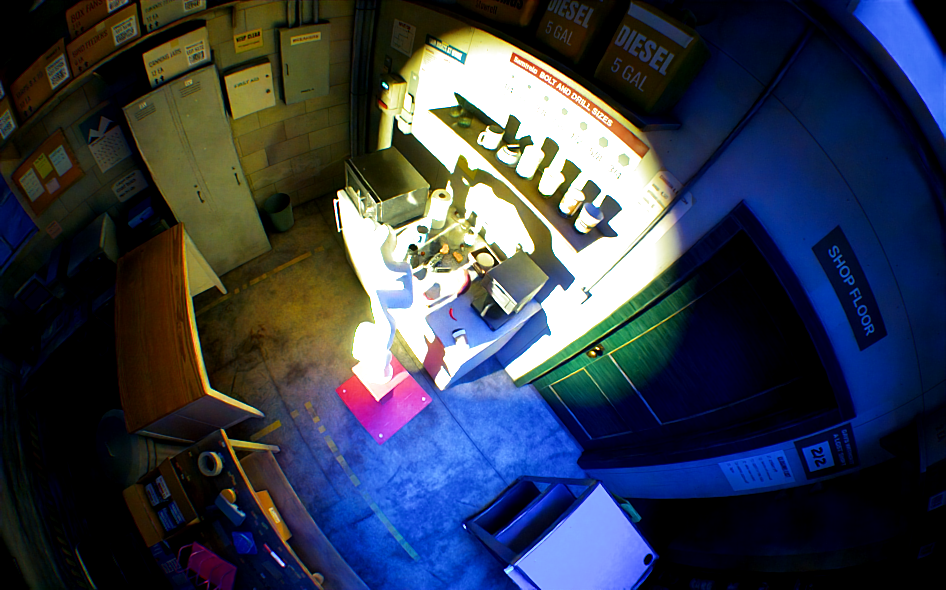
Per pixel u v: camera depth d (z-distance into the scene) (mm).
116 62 513
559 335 1757
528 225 1549
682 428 1375
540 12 621
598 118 962
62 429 820
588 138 1042
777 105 447
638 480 1705
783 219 592
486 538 1319
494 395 2371
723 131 636
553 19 585
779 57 355
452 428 2165
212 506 817
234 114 1468
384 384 1518
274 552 839
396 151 1813
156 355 1023
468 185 1771
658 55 461
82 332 974
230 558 739
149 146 958
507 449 2180
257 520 889
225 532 798
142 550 824
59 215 693
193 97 989
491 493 1985
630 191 1021
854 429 445
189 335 1143
